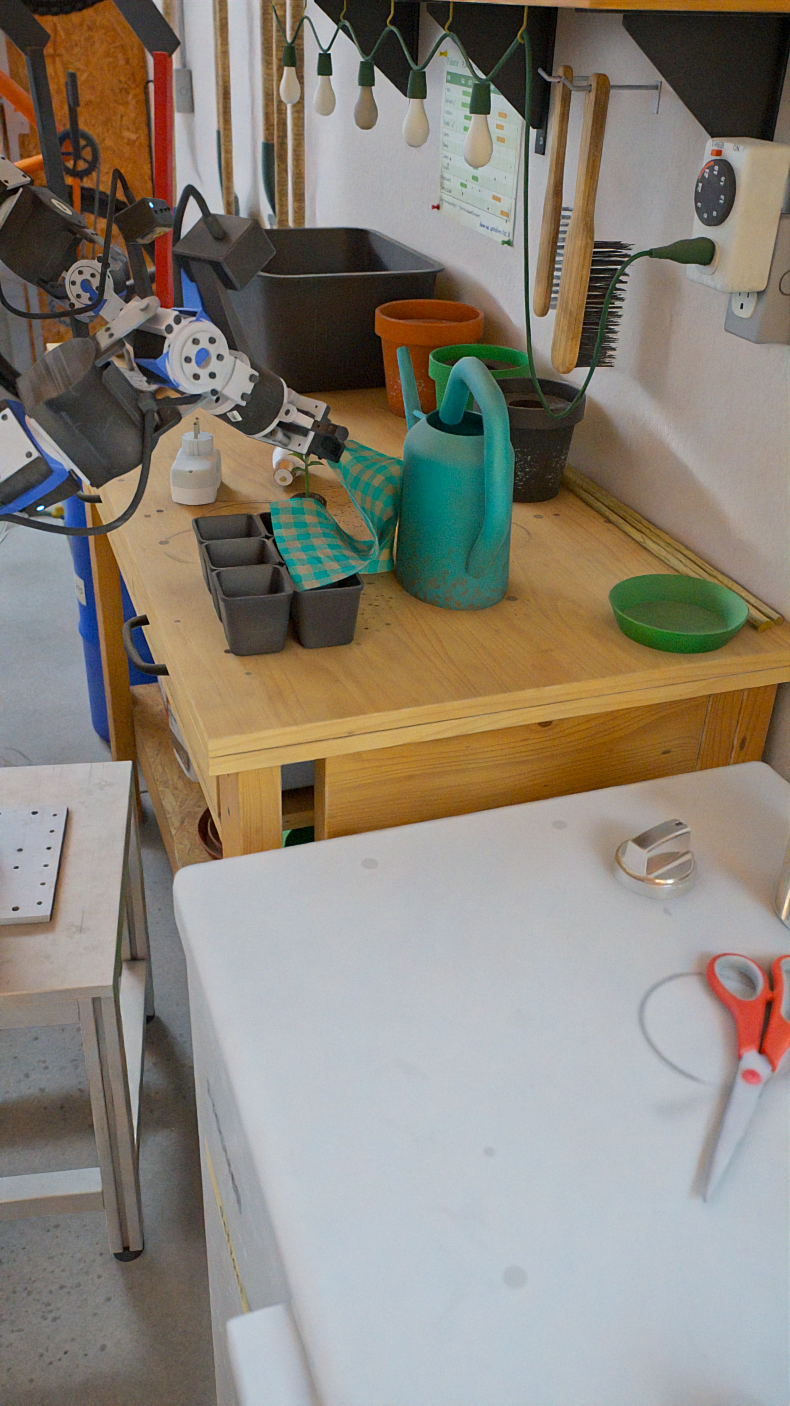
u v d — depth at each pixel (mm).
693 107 1061
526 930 836
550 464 1389
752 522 1197
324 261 2018
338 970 796
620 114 1321
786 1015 774
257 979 787
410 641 1099
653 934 837
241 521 1190
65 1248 1556
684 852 889
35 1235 1571
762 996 772
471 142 1137
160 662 1389
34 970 1319
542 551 1288
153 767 2049
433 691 1020
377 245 1963
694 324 1243
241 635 1047
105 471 954
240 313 1837
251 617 1039
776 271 1047
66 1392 1402
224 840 1129
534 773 1118
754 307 1070
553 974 799
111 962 1333
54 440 921
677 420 1297
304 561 1092
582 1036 753
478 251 1716
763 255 1029
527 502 1412
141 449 950
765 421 1155
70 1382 1411
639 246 1320
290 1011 763
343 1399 559
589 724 1111
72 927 1381
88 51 3855
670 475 1325
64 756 2538
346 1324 587
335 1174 660
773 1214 648
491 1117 696
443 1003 773
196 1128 1722
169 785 2004
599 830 940
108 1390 1404
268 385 983
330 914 844
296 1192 649
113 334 906
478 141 1135
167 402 939
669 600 1181
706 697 1144
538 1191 655
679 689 1086
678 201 1240
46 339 4232
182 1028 1885
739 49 1050
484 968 802
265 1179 663
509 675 1049
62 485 947
